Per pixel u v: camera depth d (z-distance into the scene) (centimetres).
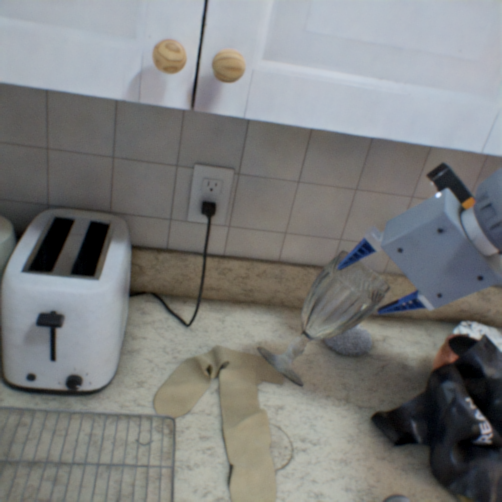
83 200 96.7
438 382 81.7
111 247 83.1
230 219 100.7
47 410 75.9
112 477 70.3
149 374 87.6
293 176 96.9
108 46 55.2
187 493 70.1
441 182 64.3
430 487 77.5
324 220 102.1
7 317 73.4
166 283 105.8
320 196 99.4
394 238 61.0
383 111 60.8
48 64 55.8
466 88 60.8
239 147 93.3
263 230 102.4
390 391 93.9
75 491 67.7
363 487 75.6
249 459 76.0
